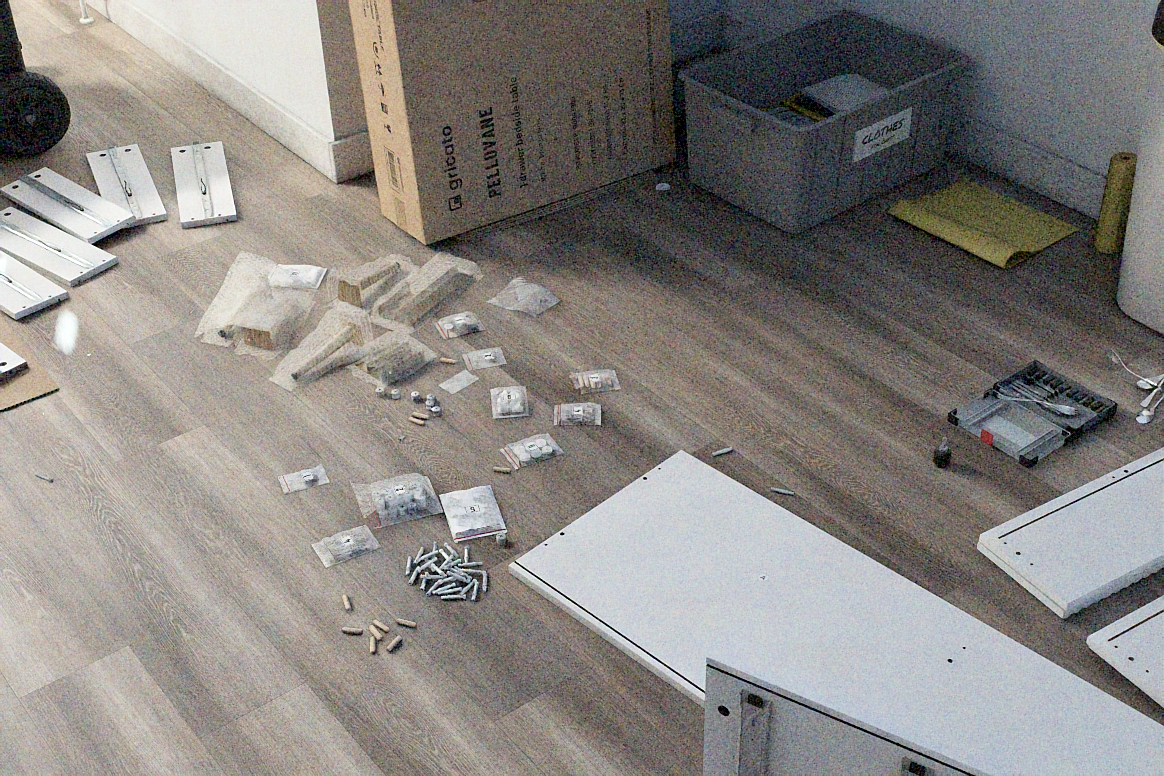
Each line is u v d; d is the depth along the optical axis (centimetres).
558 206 330.4
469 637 228.6
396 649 227.0
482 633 229.2
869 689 216.4
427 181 310.4
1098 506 243.5
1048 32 315.3
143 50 403.3
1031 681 216.9
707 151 329.3
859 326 292.2
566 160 326.9
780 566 237.0
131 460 264.6
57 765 211.0
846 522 247.3
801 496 252.7
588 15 315.1
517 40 308.4
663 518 246.7
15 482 260.5
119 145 359.9
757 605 230.3
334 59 328.8
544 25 310.4
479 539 246.1
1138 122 306.2
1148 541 236.7
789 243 317.3
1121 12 299.8
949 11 333.9
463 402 275.7
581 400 275.4
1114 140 312.4
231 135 362.7
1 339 294.6
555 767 208.6
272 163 351.0
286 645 228.2
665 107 335.6
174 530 249.6
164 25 391.8
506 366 284.4
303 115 346.2
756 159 317.7
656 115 335.1
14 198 337.7
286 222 329.2
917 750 159.9
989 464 258.2
